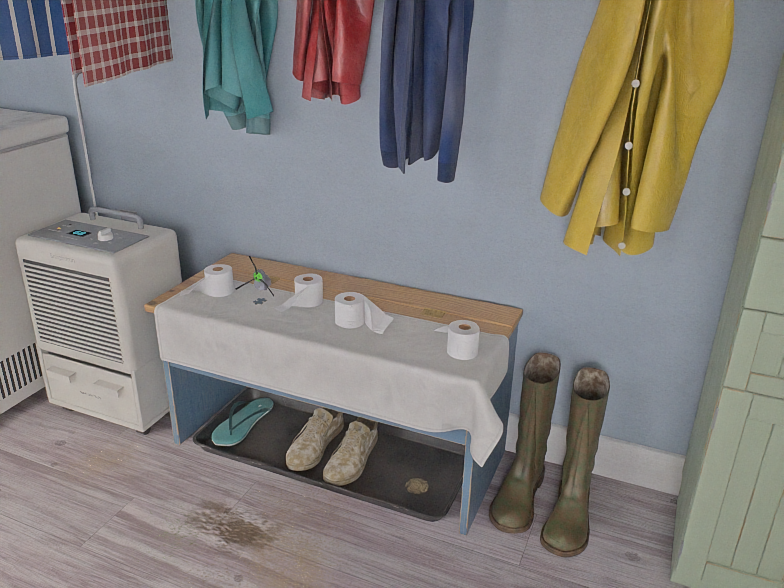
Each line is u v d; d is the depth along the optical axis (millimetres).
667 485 1928
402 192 1917
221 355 1818
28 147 2065
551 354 1865
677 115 1494
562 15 1590
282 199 2079
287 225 2108
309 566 1685
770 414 1343
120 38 1647
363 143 1906
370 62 1810
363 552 1728
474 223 1870
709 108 1490
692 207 1640
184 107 2089
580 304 1841
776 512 1424
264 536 1768
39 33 1921
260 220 2140
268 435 2135
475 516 1846
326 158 1969
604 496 1923
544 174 1746
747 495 1433
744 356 1319
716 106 1539
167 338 1872
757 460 1396
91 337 1993
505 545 1756
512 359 1921
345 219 2021
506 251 1865
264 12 1835
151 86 2107
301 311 1848
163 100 2109
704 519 1485
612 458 1963
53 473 1965
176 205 2247
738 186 1584
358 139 1908
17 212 2072
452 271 1951
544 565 1700
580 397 1718
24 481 1933
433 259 1960
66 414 2216
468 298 1964
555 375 1871
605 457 1970
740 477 1424
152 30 1802
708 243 1657
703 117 1502
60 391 2159
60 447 2069
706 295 1705
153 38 1812
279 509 1856
